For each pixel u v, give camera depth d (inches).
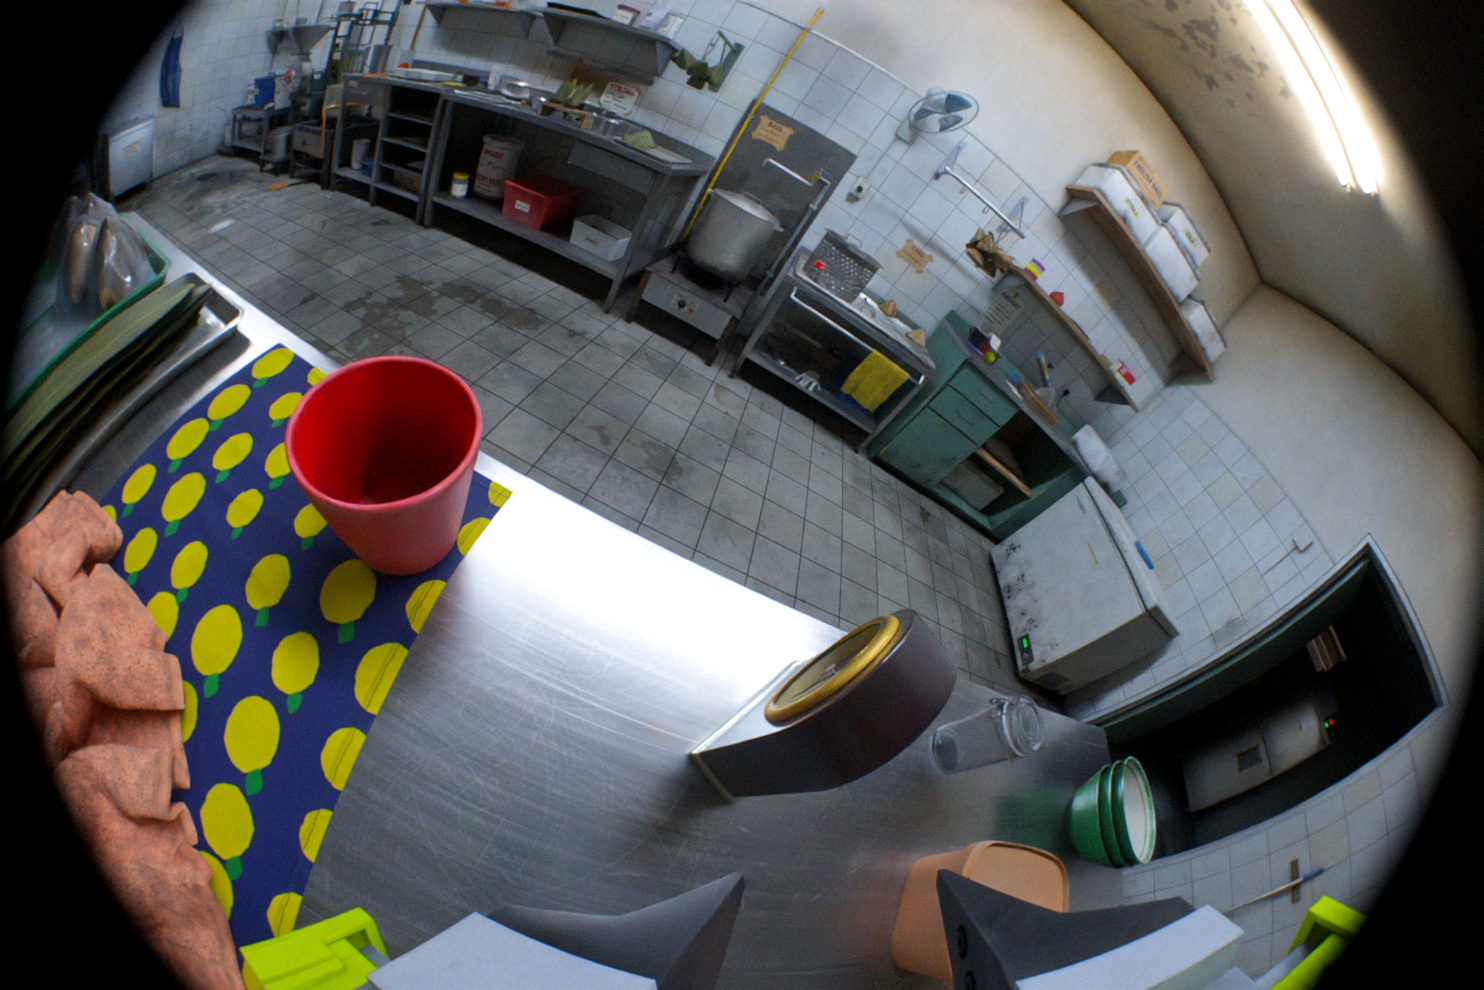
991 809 11.85
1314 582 30.11
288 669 5.12
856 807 9.98
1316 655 61.23
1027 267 68.05
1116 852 9.36
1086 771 15.95
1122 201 49.03
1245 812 59.26
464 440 8.04
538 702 8.13
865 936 7.27
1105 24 27.10
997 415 77.98
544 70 57.90
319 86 40.51
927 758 12.20
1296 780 44.24
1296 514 37.45
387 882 3.95
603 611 10.36
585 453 54.35
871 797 10.39
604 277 87.08
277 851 2.78
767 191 75.86
